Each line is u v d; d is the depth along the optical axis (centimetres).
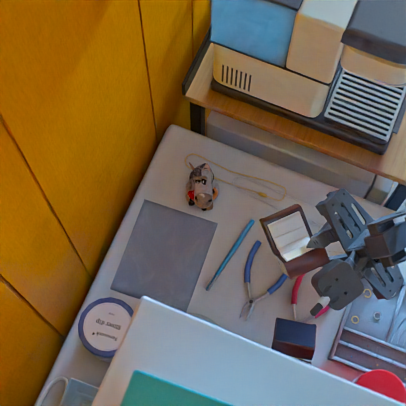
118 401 41.3
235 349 42.2
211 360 42.0
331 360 112.0
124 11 85.5
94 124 91.1
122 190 117.2
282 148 128.1
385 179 126.6
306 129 117.7
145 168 126.5
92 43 79.7
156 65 107.8
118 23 85.1
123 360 42.0
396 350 111.9
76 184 93.5
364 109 115.7
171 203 120.1
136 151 116.1
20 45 63.3
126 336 42.4
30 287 91.5
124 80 95.9
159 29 102.1
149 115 115.2
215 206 119.9
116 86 93.6
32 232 84.6
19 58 64.2
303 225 108.3
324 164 127.2
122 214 123.4
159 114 121.2
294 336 108.5
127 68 95.1
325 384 41.6
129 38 91.1
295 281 115.5
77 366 111.8
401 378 110.8
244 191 120.8
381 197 128.4
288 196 120.3
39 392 115.5
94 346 105.3
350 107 113.9
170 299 114.9
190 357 42.1
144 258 117.0
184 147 123.2
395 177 115.3
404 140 117.2
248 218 119.3
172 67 117.3
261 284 115.9
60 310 109.0
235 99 119.4
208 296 115.3
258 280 116.1
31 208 81.3
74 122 84.0
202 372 41.8
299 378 41.7
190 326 42.6
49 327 107.1
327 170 127.5
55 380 110.6
